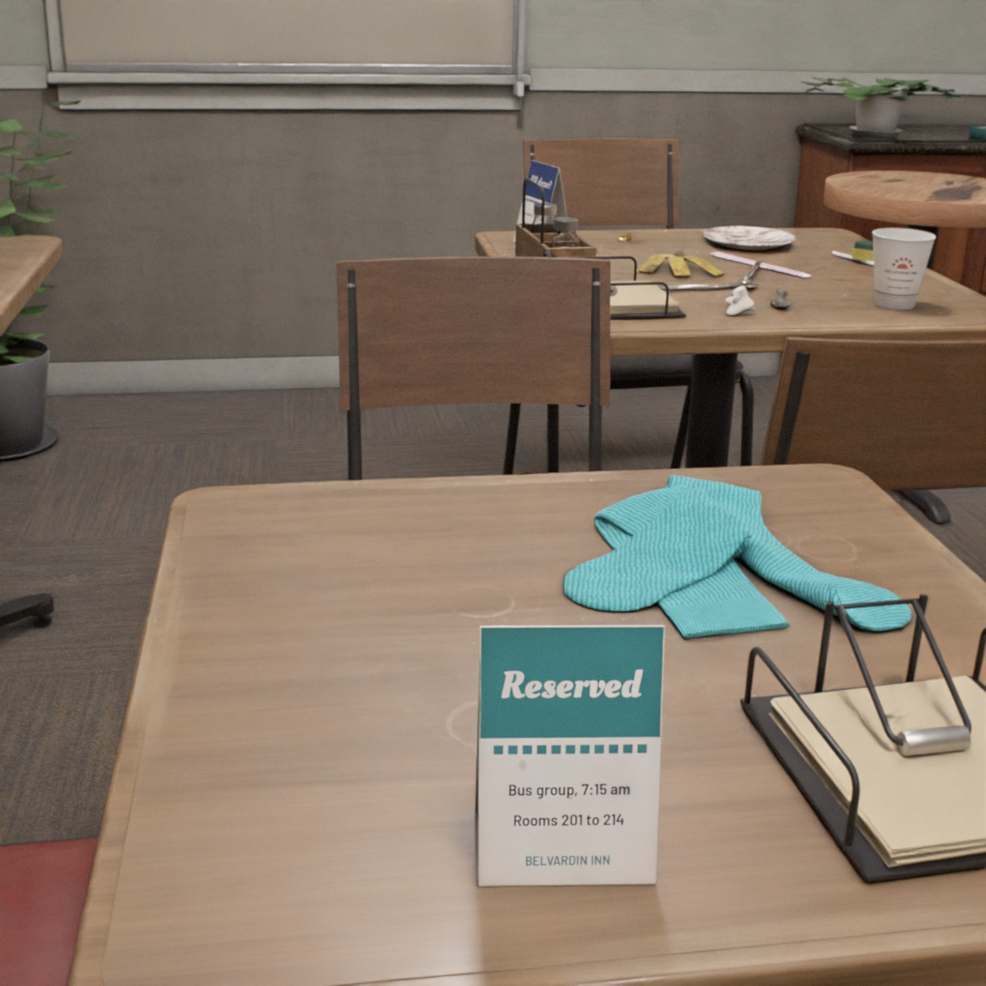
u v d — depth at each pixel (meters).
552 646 0.691
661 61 3.735
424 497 1.230
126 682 2.330
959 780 0.786
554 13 3.640
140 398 3.829
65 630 2.504
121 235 3.697
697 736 0.857
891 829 0.740
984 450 1.461
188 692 0.895
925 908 0.702
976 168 3.603
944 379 1.393
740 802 0.789
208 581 1.056
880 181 3.100
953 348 1.371
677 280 2.102
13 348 3.479
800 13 3.740
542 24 3.646
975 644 0.981
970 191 2.990
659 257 2.171
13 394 3.279
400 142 3.714
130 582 2.702
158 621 0.992
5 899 1.095
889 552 1.134
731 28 3.728
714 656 0.957
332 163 3.708
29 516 3.009
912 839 0.732
